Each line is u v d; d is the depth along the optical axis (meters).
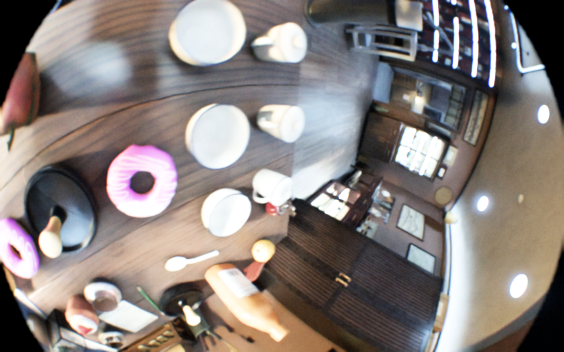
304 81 1.399
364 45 1.510
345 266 1.378
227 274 0.385
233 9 0.132
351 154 3.383
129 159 0.149
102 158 0.139
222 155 0.262
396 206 2.966
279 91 0.323
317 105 1.718
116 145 0.150
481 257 1.005
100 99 0.109
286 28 0.182
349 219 2.131
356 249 1.526
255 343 1.196
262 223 0.491
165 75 0.161
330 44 1.399
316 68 1.430
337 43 1.471
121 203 0.155
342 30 1.418
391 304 1.013
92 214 0.126
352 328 0.904
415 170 2.913
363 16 0.765
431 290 1.022
